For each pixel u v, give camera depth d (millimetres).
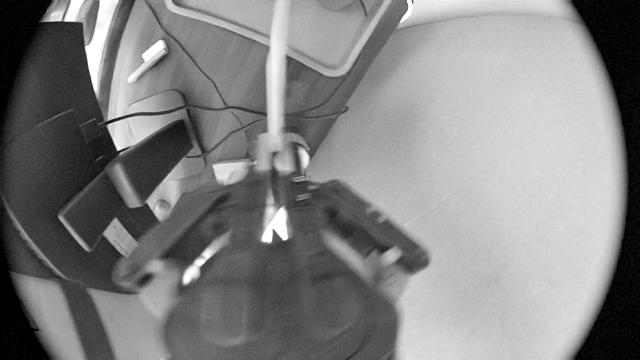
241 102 328
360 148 409
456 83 220
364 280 56
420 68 304
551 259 69
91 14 101
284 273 55
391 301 52
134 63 224
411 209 240
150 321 97
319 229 62
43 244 55
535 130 107
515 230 111
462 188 180
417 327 157
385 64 429
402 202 258
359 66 326
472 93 191
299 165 98
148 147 199
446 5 213
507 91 141
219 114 331
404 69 350
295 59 302
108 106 266
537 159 103
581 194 54
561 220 69
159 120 293
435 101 253
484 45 172
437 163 224
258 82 314
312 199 77
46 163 71
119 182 153
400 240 68
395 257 62
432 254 186
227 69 287
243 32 234
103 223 130
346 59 292
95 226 117
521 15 99
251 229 58
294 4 238
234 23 236
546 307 55
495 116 156
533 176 105
